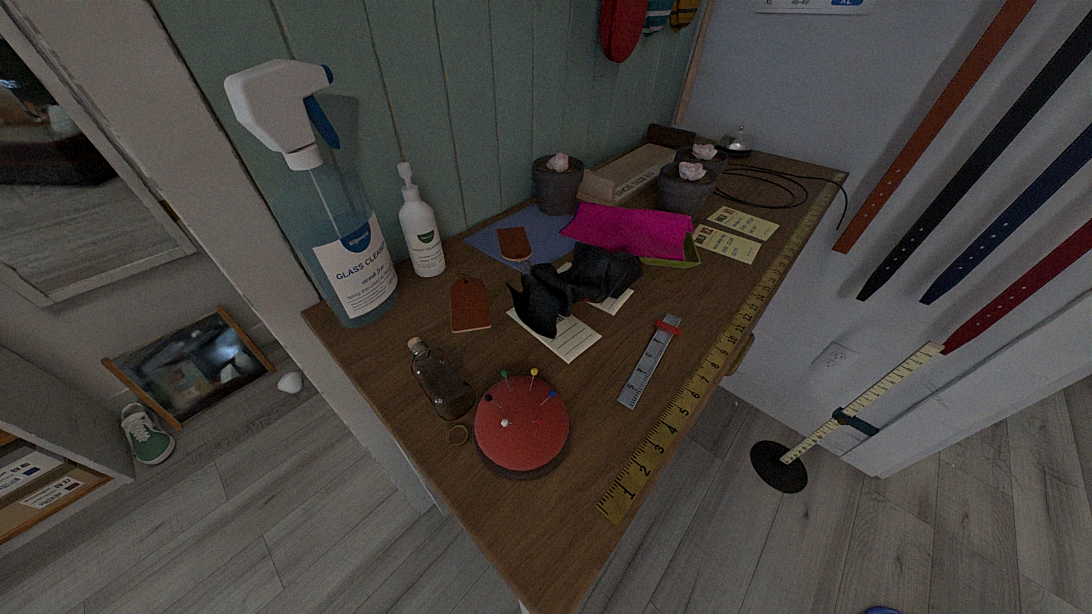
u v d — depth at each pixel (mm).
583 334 404
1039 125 571
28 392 925
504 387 301
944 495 1043
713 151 594
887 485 1066
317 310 437
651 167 735
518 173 623
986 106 600
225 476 1098
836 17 670
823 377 1051
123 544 960
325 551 951
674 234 526
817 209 623
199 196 317
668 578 904
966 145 637
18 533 931
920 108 654
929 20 596
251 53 301
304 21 316
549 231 572
